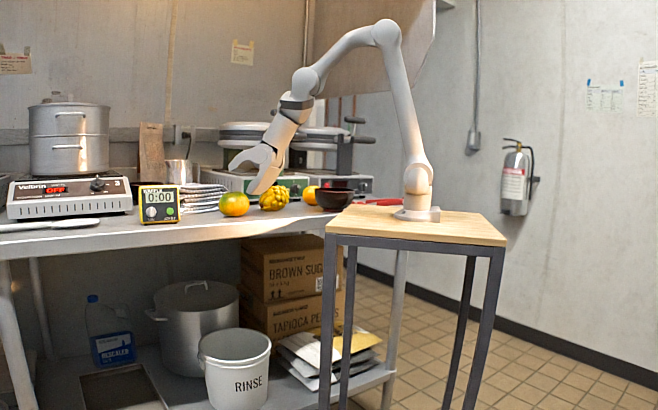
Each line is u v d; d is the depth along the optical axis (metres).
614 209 1.716
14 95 1.116
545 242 2.062
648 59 1.488
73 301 1.367
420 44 1.283
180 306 1.303
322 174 1.421
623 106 1.619
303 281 1.574
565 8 1.778
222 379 1.113
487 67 2.258
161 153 1.375
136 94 1.390
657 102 1.482
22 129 1.135
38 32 1.119
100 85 1.298
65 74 1.209
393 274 3.106
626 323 1.673
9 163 1.147
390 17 1.381
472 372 0.793
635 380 1.618
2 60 1.070
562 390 1.628
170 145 1.514
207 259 1.700
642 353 1.600
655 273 1.552
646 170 1.562
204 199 1.047
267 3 1.631
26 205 0.789
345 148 1.411
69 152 0.937
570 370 1.803
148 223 0.855
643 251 1.599
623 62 1.584
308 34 1.787
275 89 1.745
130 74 1.358
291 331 1.554
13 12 1.060
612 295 1.738
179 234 0.861
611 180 1.717
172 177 1.228
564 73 1.854
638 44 1.513
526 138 2.107
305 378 1.340
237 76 1.626
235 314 1.421
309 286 1.594
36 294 1.209
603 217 1.769
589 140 1.795
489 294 0.757
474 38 2.301
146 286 1.550
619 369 1.689
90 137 0.979
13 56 1.087
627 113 1.607
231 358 1.320
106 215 0.953
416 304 2.785
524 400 1.581
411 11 1.295
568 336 1.950
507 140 2.114
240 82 1.640
